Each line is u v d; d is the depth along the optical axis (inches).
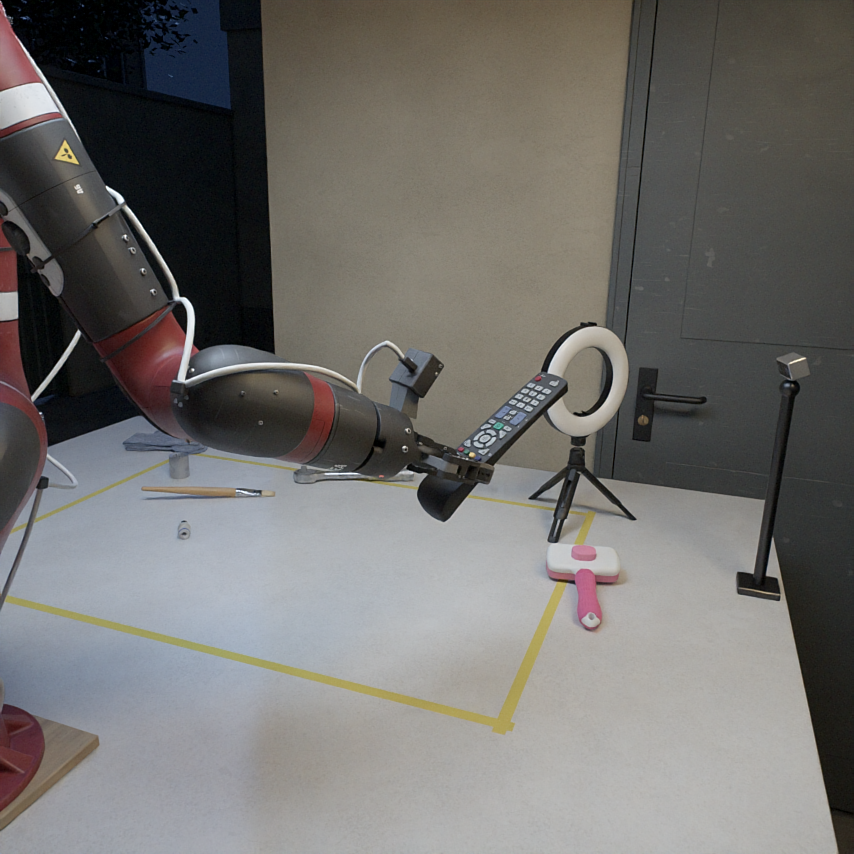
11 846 25.97
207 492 57.03
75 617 40.51
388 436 28.02
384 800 28.32
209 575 45.47
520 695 34.65
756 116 59.16
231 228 288.64
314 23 69.98
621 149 63.29
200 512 54.88
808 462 64.64
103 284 26.06
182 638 38.74
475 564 47.57
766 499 43.35
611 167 64.30
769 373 63.86
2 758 28.01
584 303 68.10
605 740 31.80
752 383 64.54
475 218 69.52
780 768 30.38
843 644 67.53
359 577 45.58
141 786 28.78
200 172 267.22
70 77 207.59
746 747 31.55
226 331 293.13
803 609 67.96
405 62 68.02
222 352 24.20
